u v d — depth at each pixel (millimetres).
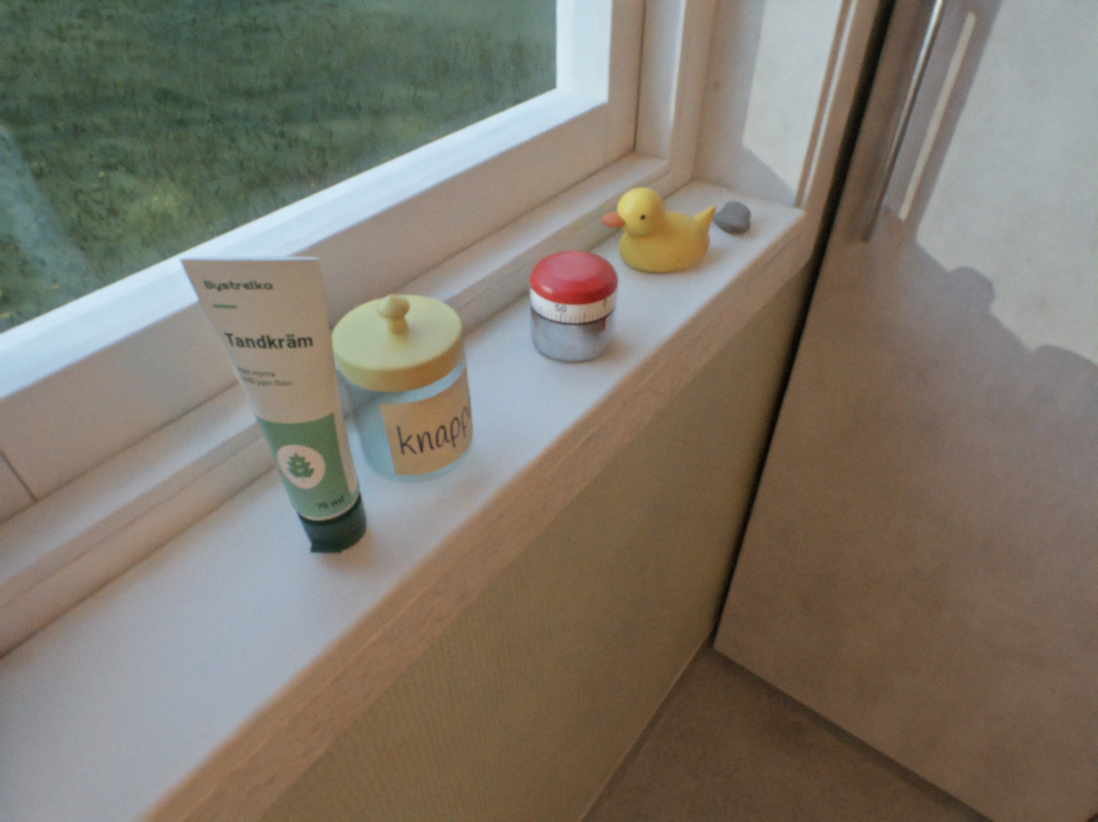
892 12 696
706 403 737
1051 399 730
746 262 609
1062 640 878
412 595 383
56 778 298
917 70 608
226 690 327
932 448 847
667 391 590
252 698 324
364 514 387
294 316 295
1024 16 577
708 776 1269
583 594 674
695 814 1223
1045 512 801
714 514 988
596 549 650
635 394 536
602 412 485
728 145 698
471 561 435
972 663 990
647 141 685
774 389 965
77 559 355
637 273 596
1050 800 1040
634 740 1215
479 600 496
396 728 476
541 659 655
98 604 361
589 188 636
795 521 1054
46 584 346
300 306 292
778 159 674
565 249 599
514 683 624
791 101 638
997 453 799
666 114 657
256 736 323
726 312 628
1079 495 766
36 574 340
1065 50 572
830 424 920
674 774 1272
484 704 587
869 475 926
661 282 586
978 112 633
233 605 360
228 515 404
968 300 728
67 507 362
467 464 433
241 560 381
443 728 539
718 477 916
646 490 696
